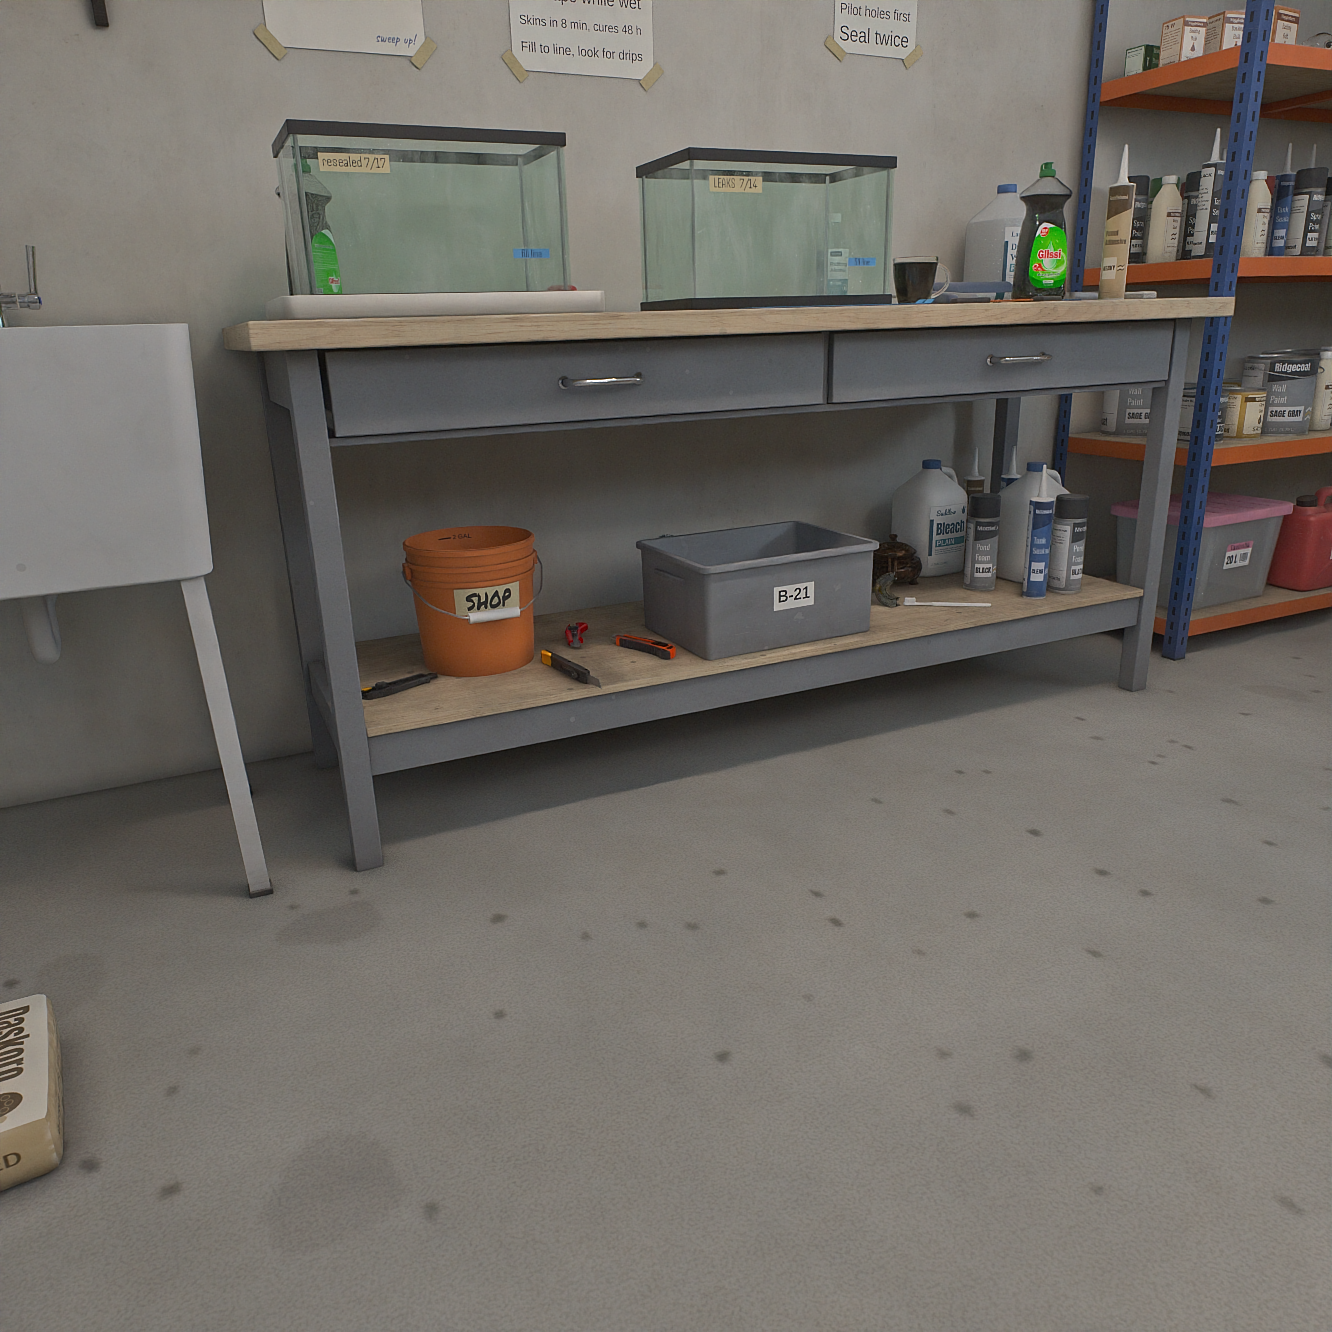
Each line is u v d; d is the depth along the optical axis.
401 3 1.878
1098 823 1.767
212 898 1.620
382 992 1.374
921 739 2.145
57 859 1.759
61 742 1.976
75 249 1.773
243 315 1.909
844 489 2.581
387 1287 0.947
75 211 1.759
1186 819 1.771
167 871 1.707
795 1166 1.068
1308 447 2.576
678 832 1.783
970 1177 1.047
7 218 1.722
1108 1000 1.311
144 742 2.040
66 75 1.703
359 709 1.611
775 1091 1.173
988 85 2.441
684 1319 0.907
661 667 1.873
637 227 2.177
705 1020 1.297
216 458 1.956
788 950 1.437
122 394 1.331
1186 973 1.359
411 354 1.498
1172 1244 0.965
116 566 1.394
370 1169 1.082
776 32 2.189
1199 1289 0.919
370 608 2.158
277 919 1.555
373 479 2.089
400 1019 1.318
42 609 1.586
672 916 1.529
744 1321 0.904
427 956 1.450
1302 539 2.750
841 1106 1.148
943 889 1.578
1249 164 2.233
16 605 1.882
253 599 2.054
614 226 2.156
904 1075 1.192
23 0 1.654
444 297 1.547
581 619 2.202
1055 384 2.025
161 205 1.808
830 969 1.392
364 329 1.409
